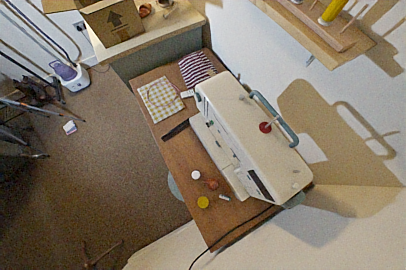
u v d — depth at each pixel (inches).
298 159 11.32
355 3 9.27
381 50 9.29
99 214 47.31
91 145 55.70
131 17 22.36
